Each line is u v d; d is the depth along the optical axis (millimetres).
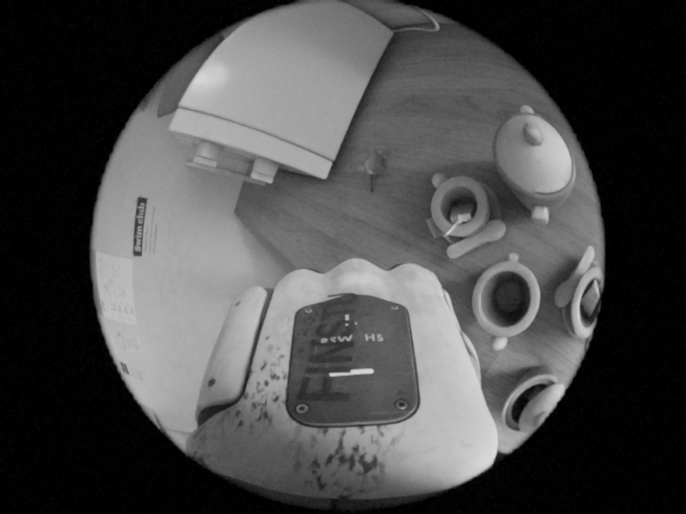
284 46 209
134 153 421
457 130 217
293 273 84
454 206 196
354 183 327
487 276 152
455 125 219
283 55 217
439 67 232
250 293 73
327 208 364
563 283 117
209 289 804
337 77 281
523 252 162
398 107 282
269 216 521
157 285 648
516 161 108
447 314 59
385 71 308
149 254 594
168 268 664
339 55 262
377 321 54
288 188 471
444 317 56
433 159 239
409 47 272
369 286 72
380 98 310
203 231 714
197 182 636
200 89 178
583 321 88
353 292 69
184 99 171
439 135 234
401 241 260
